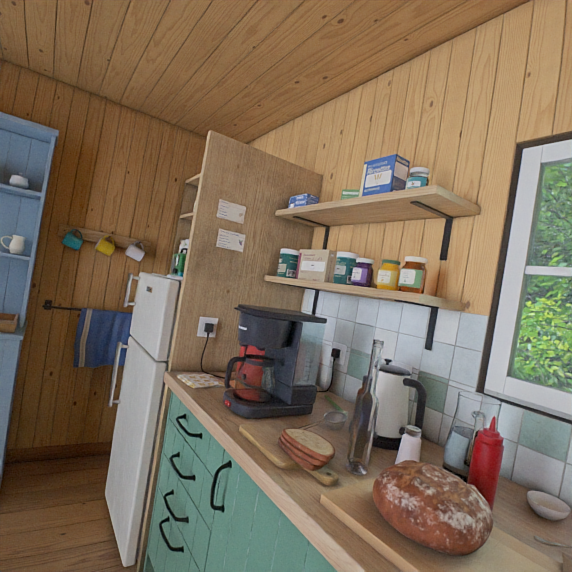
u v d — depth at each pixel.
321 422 1.130
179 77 1.814
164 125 2.398
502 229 1.033
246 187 1.543
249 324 1.083
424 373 1.169
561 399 0.860
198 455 1.143
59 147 2.080
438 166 1.236
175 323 1.451
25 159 1.964
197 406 1.104
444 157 1.221
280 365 1.182
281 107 1.957
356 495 0.696
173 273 1.847
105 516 1.781
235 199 1.520
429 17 1.180
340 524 0.627
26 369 2.095
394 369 1.040
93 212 2.210
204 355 1.505
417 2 1.128
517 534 0.672
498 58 1.111
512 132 1.042
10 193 1.941
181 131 2.462
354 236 1.531
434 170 1.247
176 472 1.162
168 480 1.329
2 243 1.859
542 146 0.977
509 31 1.087
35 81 1.986
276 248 1.654
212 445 1.072
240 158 1.516
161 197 2.429
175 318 1.487
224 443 0.931
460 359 1.078
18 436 2.087
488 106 1.114
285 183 1.650
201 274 1.467
